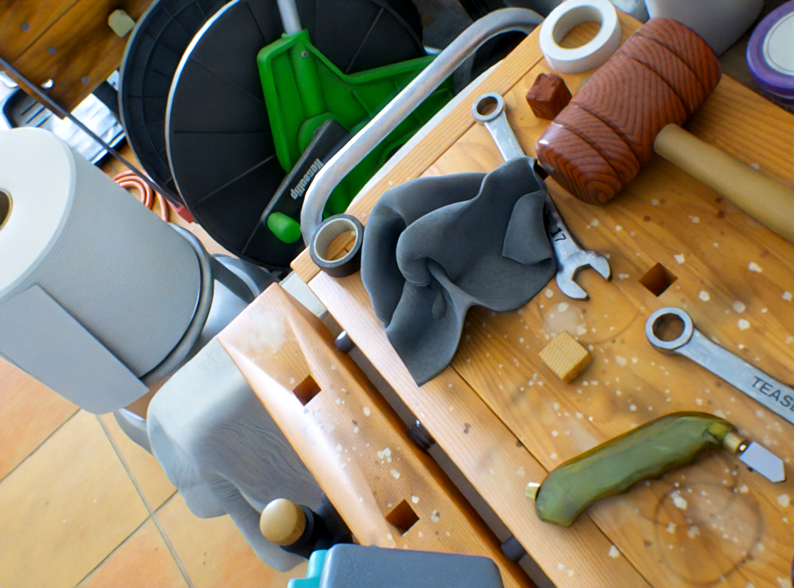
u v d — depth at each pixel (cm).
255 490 104.6
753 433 65.0
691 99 72.6
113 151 172.1
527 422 71.8
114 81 251.0
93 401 122.0
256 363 84.6
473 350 76.1
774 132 73.3
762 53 74.8
